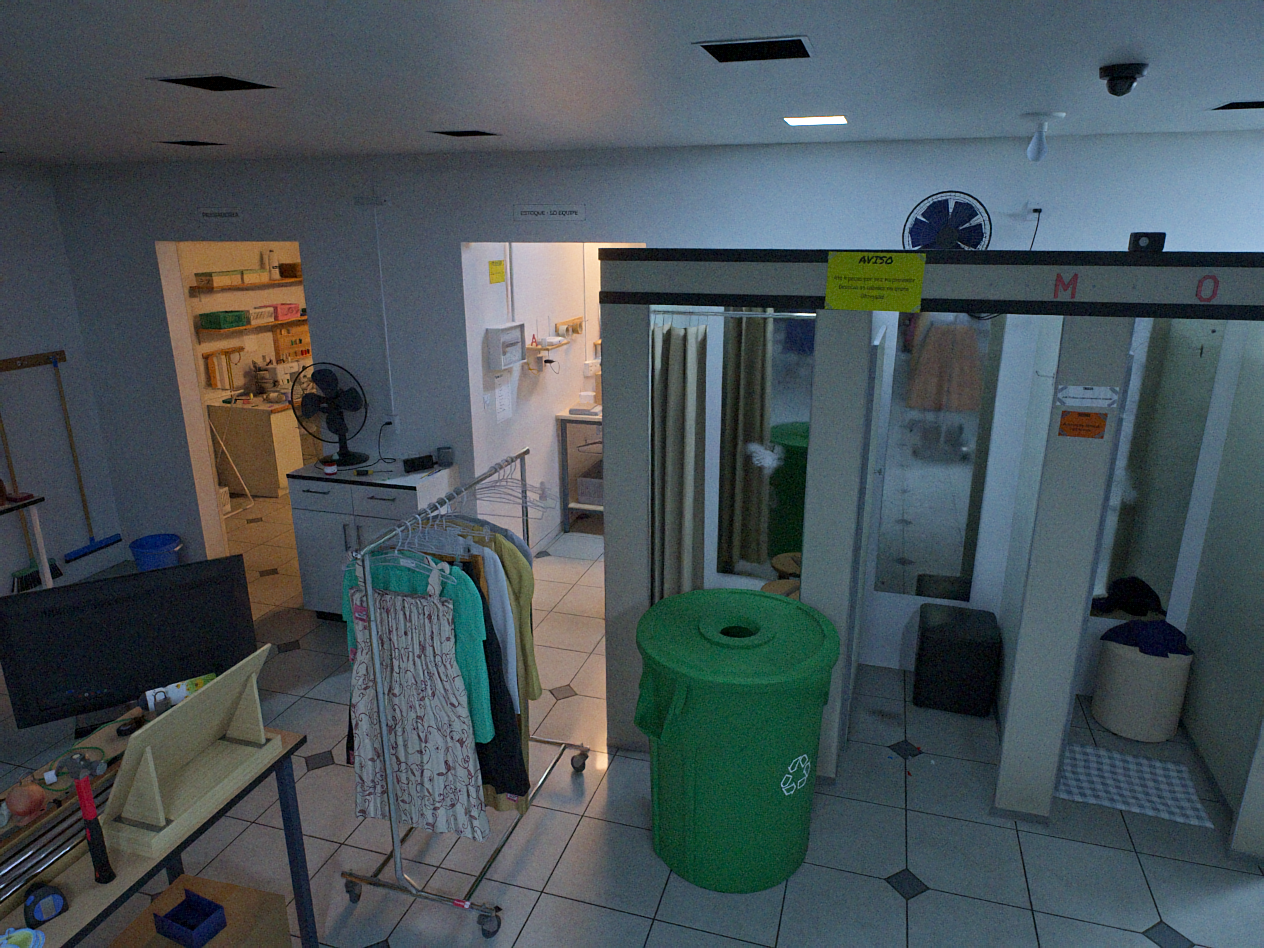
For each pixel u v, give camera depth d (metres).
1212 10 1.381
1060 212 3.478
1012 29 1.514
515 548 2.676
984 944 2.638
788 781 2.727
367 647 2.520
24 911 1.744
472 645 2.482
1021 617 2.955
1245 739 3.118
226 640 3.984
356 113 2.652
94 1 1.304
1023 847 3.045
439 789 2.583
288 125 2.974
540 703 3.965
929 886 2.868
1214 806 3.255
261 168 4.520
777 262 2.860
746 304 2.923
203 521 5.392
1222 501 3.511
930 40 1.604
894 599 4.164
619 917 2.744
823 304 2.847
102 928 2.707
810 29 1.509
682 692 2.607
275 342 7.540
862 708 3.916
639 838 3.095
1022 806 3.157
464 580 2.416
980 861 2.979
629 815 3.215
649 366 3.102
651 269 2.995
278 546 5.900
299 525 4.574
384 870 2.946
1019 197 3.507
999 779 3.153
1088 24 1.477
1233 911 2.761
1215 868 2.944
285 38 1.569
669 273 2.980
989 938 2.660
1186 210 3.348
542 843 3.072
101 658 3.727
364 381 4.713
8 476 4.856
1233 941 2.646
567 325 5.772
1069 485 2.784
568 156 4.014
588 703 3.964
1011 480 3.839
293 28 1.489
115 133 3.222
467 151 4.091
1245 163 3.248
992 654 3.715
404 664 2.493
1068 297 2.631
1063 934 2.674
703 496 3.381
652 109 2.579
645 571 3.345
